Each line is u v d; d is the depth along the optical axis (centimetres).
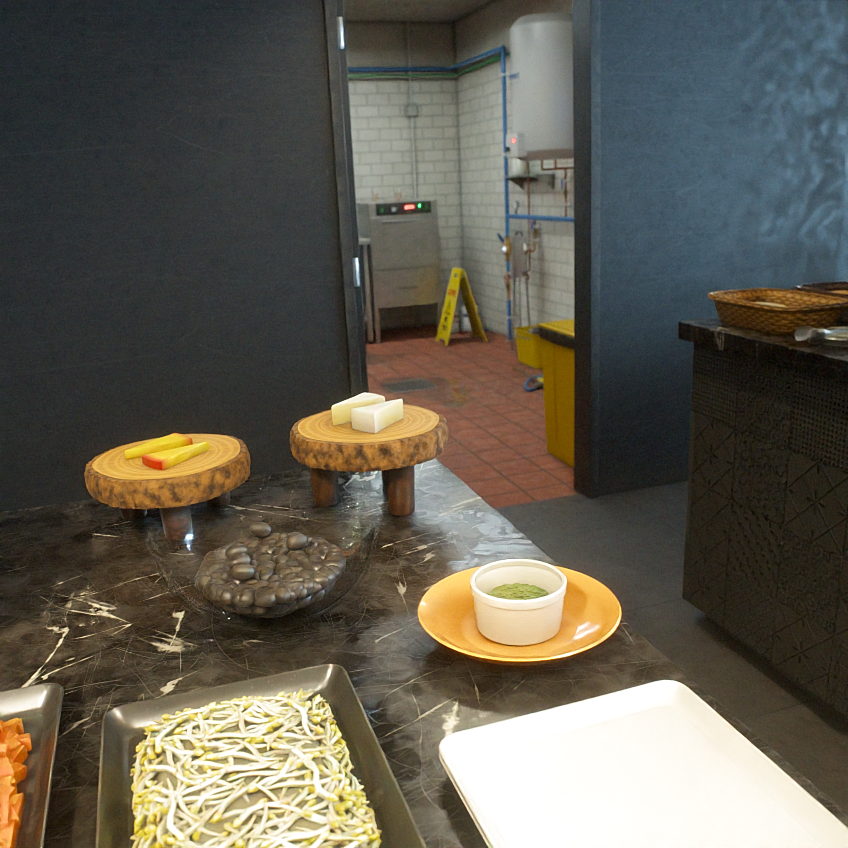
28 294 266.9
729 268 347.3
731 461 222.6
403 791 56.7
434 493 111.7
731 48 322.5
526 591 76.1
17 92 251.4
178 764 54.3
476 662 71.8
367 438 100.8
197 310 285.0
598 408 343.1
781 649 212.3
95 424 283.8
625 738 59.4
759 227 346.9
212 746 56.7
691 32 315.6
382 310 789.4
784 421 201.0
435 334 753.5
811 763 187.3
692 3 312.7
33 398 275.3
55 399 277.6
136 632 79.3
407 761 59.7
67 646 77.2
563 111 524.0
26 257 264.0
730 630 232.2
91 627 80.5
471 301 699.8
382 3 650.9
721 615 235.4
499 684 68.5
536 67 517.8
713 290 347.5
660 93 317.9
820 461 191.5
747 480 217.2
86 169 263.1
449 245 793.9
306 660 73.4
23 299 266.8
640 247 331.8
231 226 281.5
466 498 109.4
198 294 283.8
